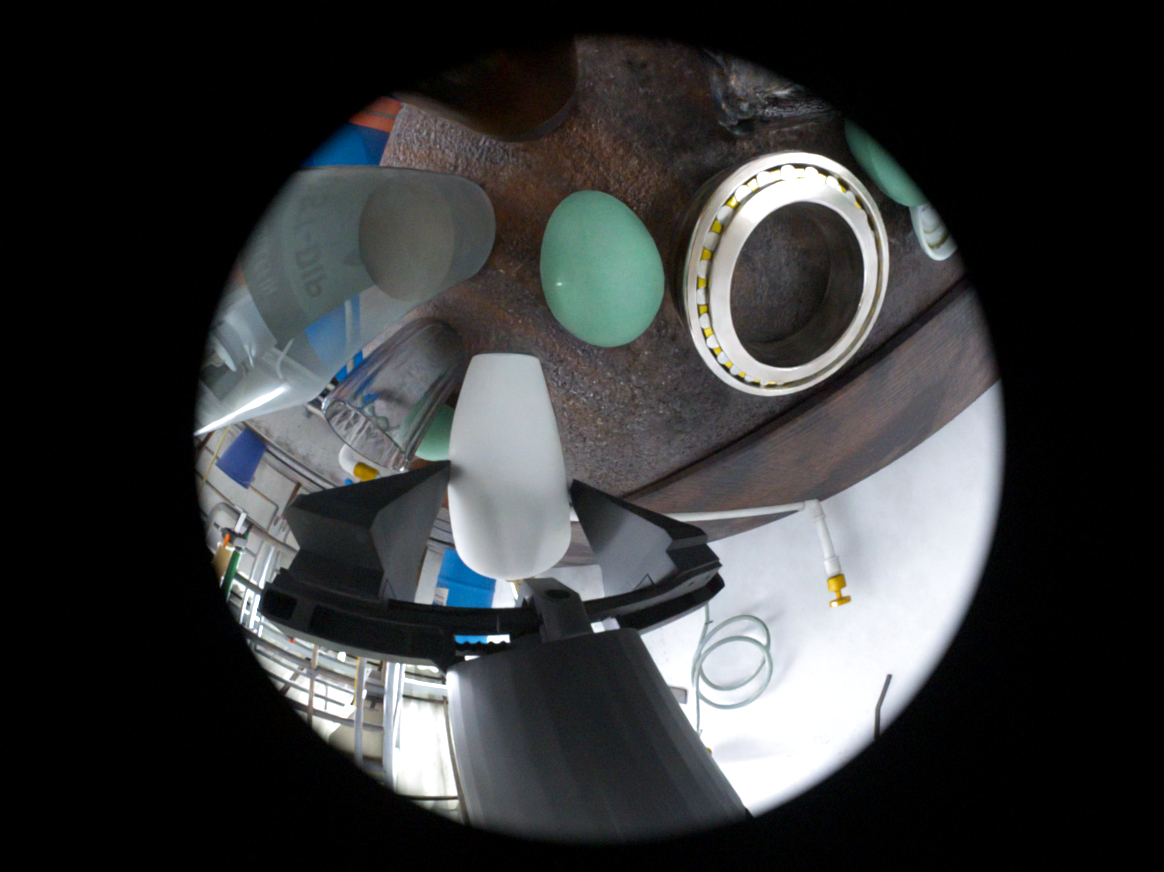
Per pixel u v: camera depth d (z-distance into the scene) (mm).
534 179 68
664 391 184
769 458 227
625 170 65
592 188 73
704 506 340
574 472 296
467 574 1066
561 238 64
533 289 121
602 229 60
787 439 197
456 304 124
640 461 269
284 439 459
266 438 369
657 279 77
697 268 79
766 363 116
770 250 85
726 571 507
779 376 118
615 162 61
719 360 121
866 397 135
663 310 130
